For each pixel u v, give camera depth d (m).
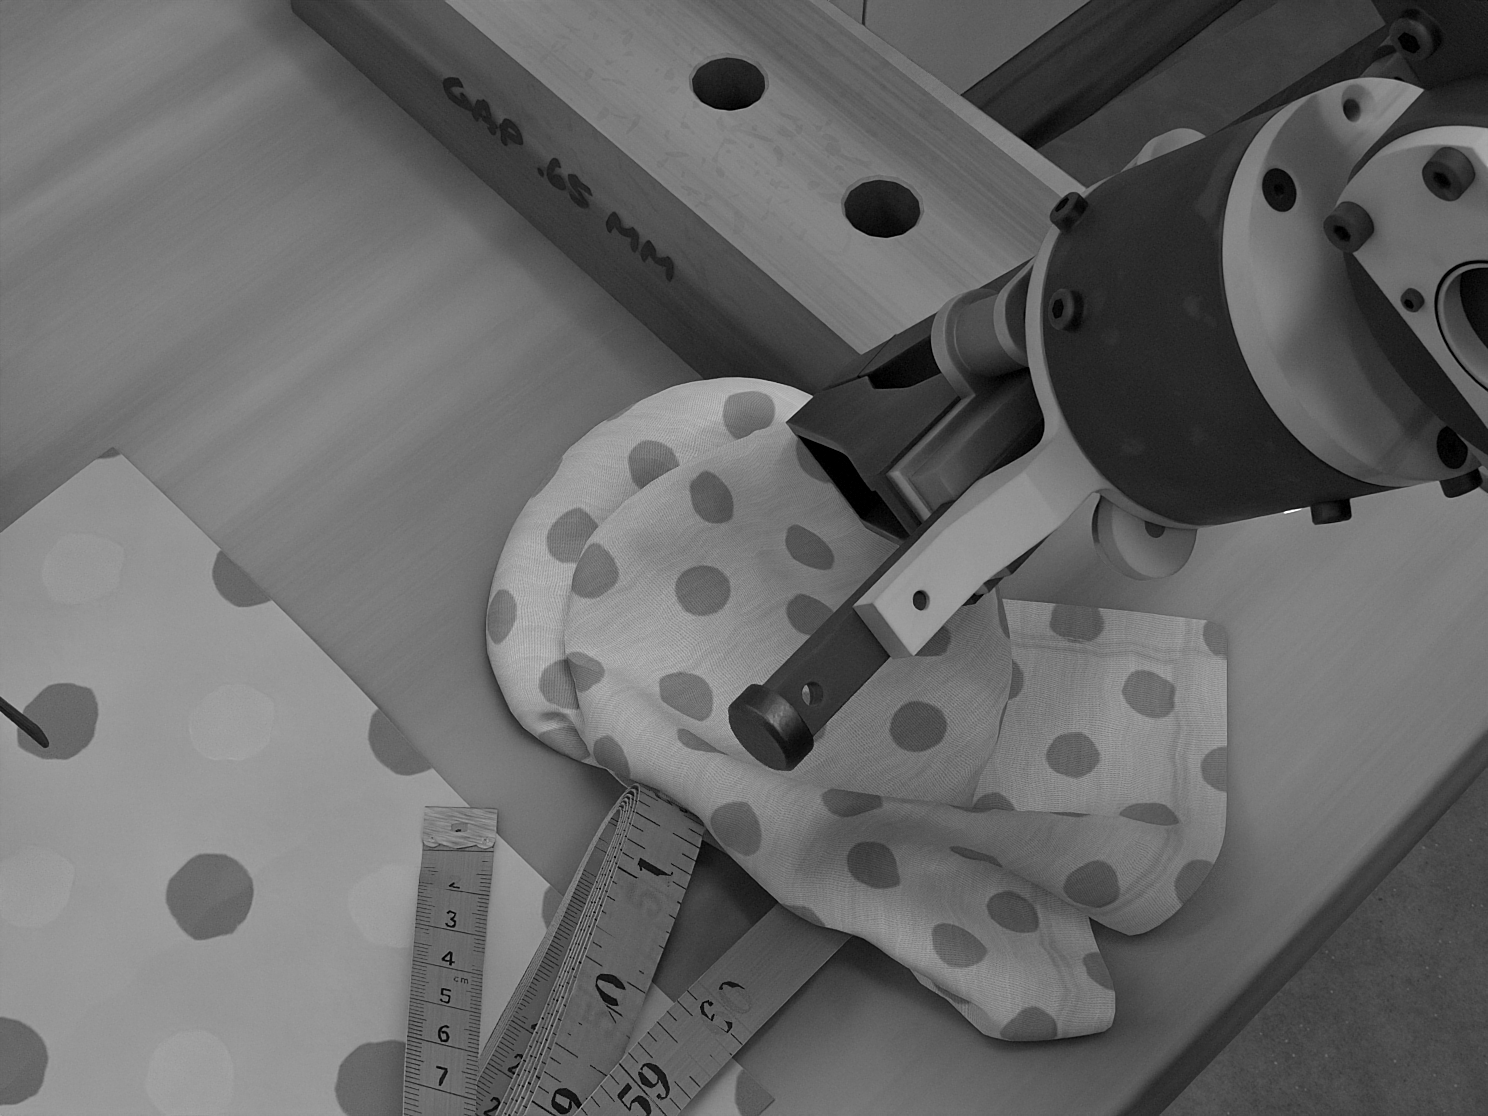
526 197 0.610
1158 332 0.345
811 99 0.566
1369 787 0.532
